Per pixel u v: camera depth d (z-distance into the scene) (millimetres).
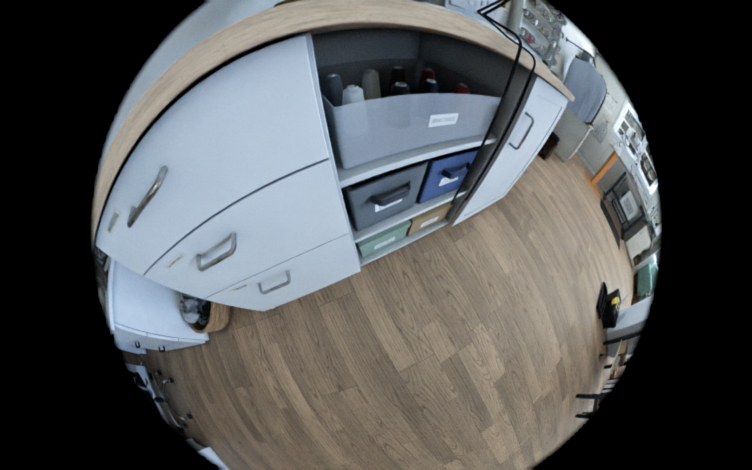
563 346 554
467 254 898
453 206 774
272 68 97
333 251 478
